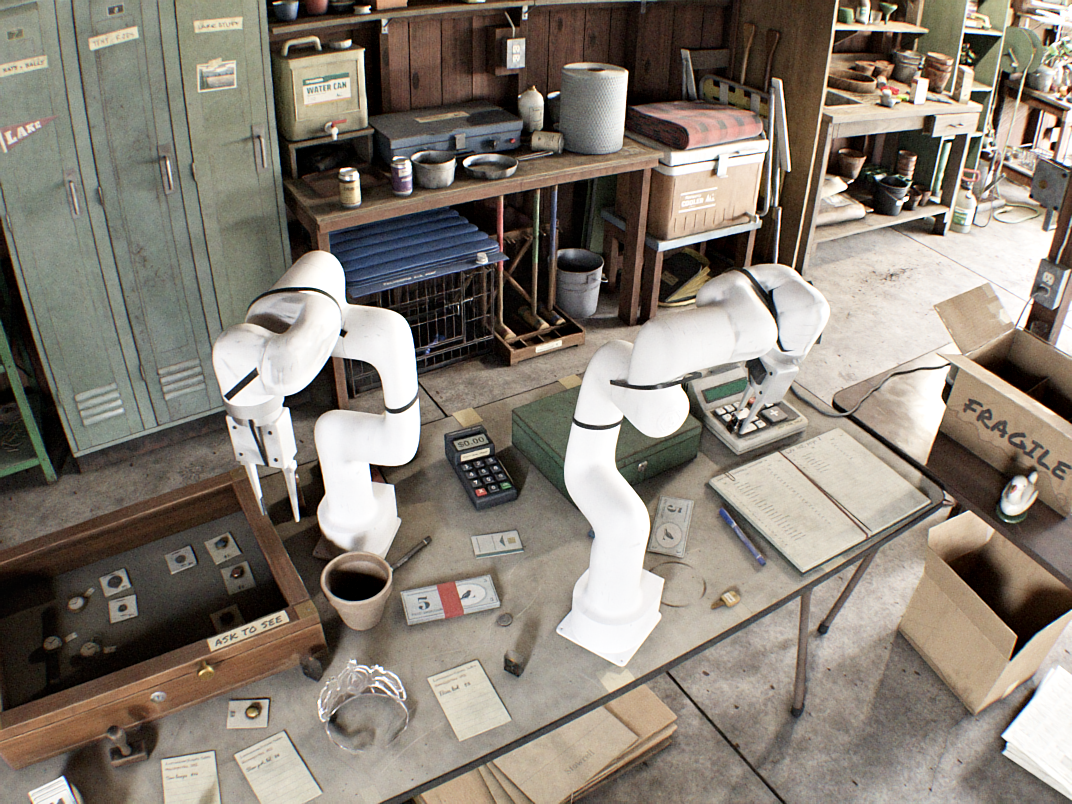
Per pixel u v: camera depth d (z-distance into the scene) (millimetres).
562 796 1744
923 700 2049
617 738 1875
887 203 4310
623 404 1090
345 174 2492
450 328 3512
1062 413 1780
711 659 2175
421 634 1312
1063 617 1810
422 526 1516
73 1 1870
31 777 1012
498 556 1462
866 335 3627
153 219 2367
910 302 3922
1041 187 1983
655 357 1012
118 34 2001
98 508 2532
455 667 1262
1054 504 1586
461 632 1320
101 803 1001
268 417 1008
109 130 2140
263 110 2384
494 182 2778
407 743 1145
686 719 2017
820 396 3214
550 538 1504
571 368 3308
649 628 1330
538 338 3407
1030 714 1935
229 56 2229
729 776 1880
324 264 1129
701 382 1801
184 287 2546
